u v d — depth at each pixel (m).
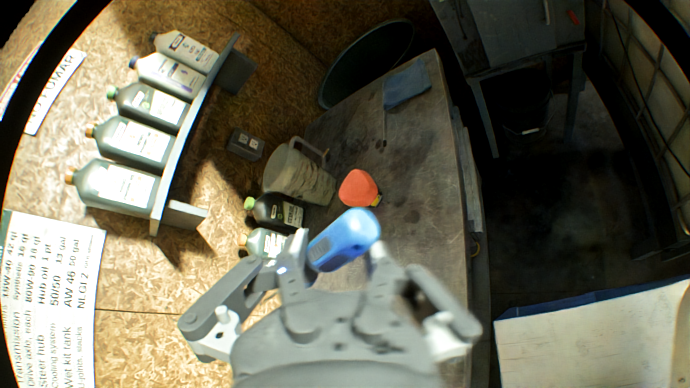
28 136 0.164
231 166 0.655
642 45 0.253
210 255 0.597
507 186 1.152
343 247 0.138
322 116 0.849
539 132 0.976
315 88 0.986
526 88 0.921
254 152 0.672
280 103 0.815
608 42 0.411
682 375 0.078
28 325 0.192
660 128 0.356
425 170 0.500
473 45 0.574
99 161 0.282
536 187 1.048
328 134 0.788
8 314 0.149
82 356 0.292
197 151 0.561
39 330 0.215
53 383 0.217
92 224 0.341
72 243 0.297
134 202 0.349
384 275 0.113
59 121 0.229
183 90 0.413
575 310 0.264
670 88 0.229
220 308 0.083
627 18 0.237
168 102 0.385
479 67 0.660
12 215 0.162
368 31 0.838
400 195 0.535
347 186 0.575
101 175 0.287
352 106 0.728
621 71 0.416
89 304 0.324
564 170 0.954
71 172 0.238
